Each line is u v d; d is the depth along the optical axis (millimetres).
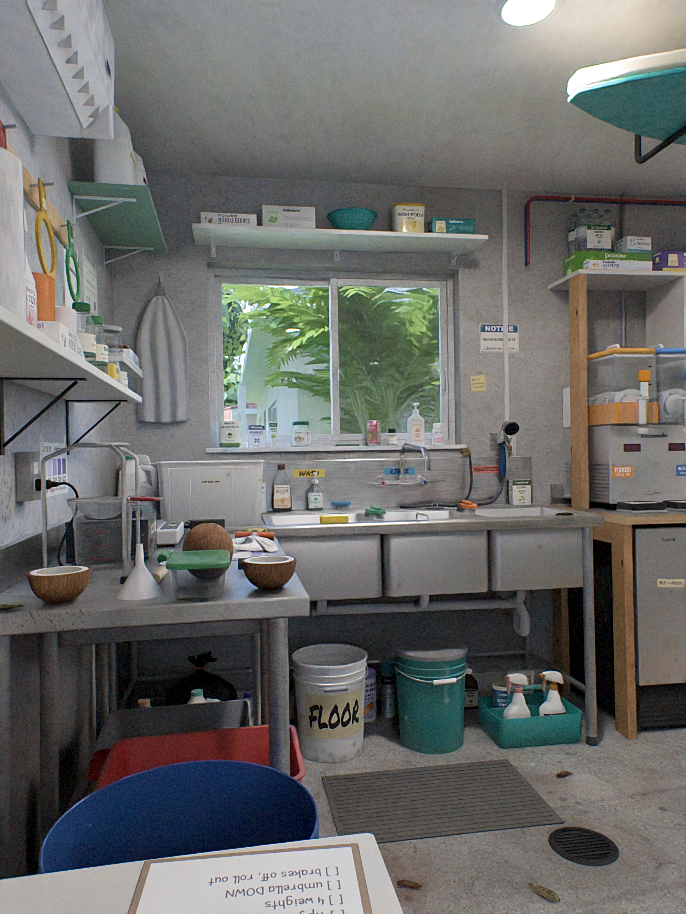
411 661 2613
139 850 1181
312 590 2505
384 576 2578
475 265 3265
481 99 2447
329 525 2463
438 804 2235
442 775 2429
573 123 2643
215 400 3147
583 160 2980
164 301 2983
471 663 3267
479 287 3269
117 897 674
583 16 2005
